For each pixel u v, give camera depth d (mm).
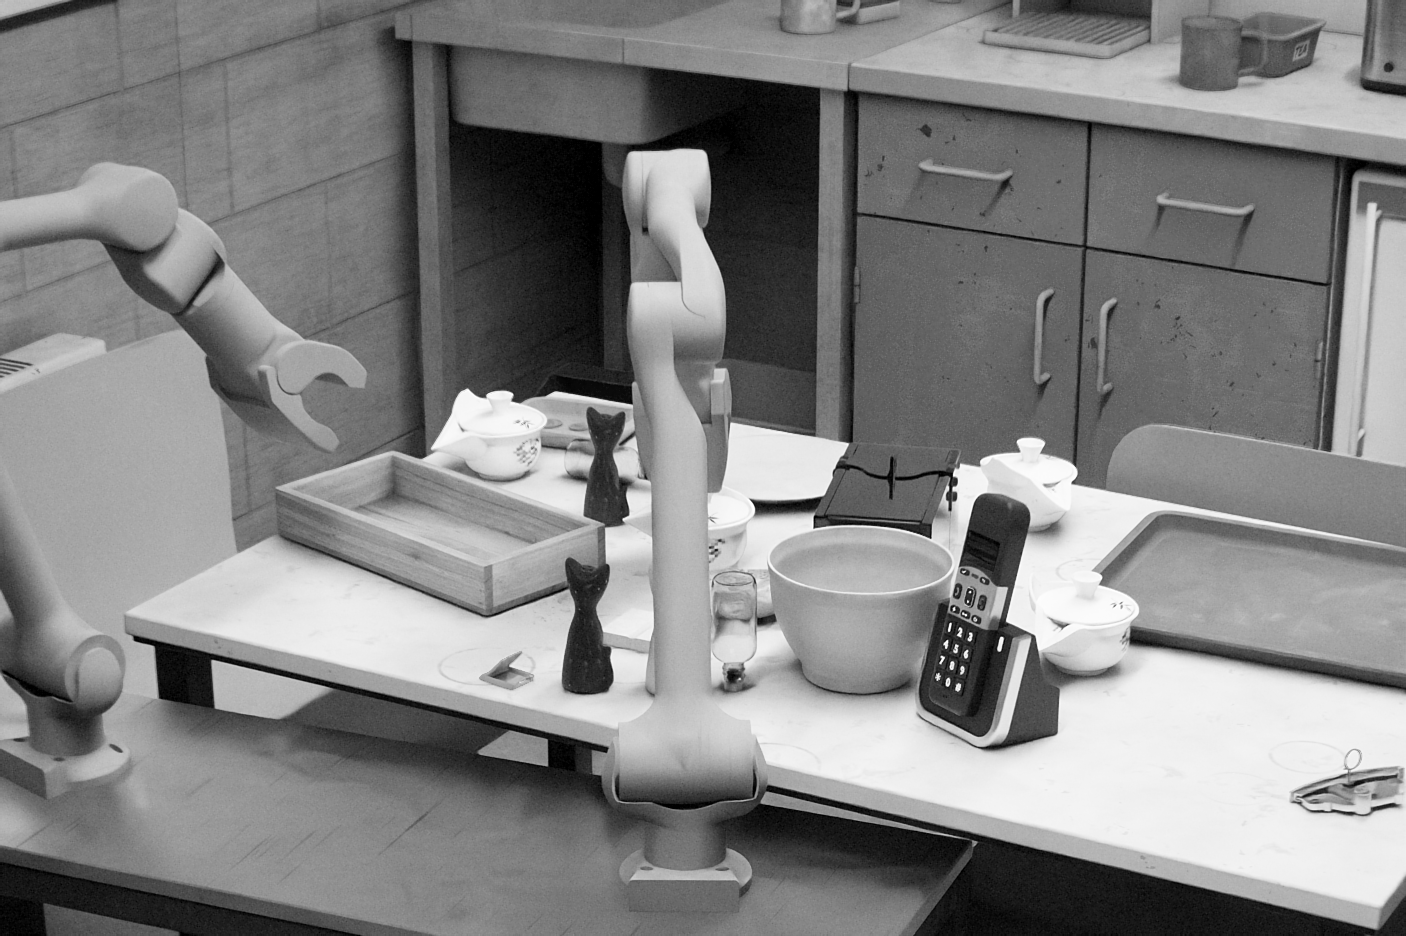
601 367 5326
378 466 3014
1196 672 2683
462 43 4443
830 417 4422
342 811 2575
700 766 2391
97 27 3957
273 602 2808
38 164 3918
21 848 2505
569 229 5134
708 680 2415
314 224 4491
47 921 3825
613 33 4336
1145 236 4077
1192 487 3108
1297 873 2333
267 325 2633
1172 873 2362
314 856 2498
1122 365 4169
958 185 4179
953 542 2923
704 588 2415
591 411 2958
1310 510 3060
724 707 2602
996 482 2964
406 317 4761
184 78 4143
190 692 2815
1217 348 4092
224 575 2869
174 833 2534
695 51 4266
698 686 2406
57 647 2558
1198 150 3993
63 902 2511
